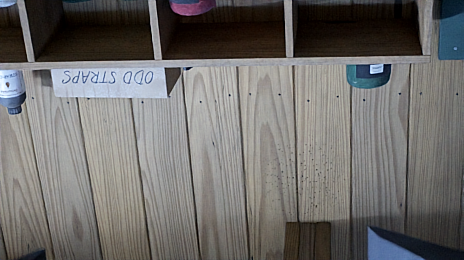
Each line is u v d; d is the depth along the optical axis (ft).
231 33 6.302
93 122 7.078
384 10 6.372
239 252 7.523
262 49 5.963
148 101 6.935
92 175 7.317
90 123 7.085
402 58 5.705
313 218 7.278
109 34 6.447
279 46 5.996
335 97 6.740
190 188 7.270
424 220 7.169
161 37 5.891
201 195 7.291
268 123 6.911
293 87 6.749
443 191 7.023
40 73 6.925
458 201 7.051
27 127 7.170
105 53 6.082
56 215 7.552
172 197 7.333
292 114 6.852
